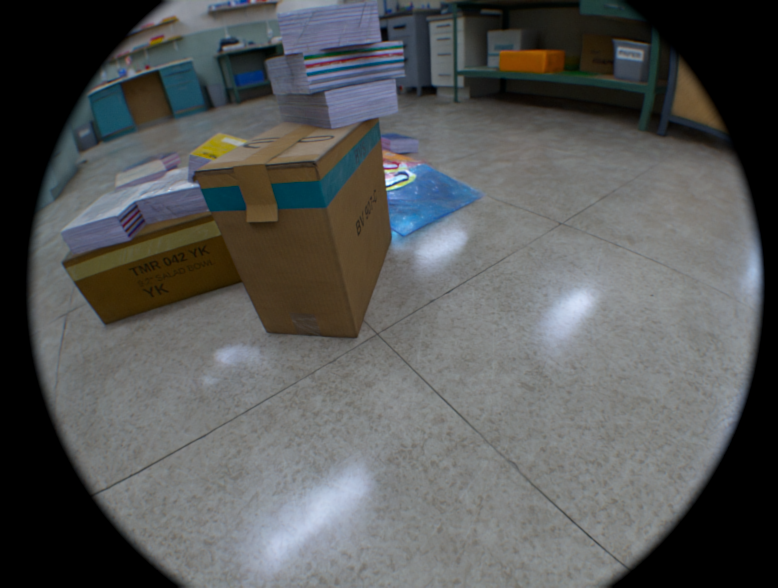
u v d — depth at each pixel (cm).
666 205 87.4
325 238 44.4
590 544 29.7
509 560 29.9
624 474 34.9
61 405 48.8
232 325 63.0
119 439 43.9
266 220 42.6
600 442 38.6
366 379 50.2
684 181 101.2
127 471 39.8
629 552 27.9
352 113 53.0
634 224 80.0
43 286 85.3
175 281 68.2
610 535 30.0
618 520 31.0
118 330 64.8
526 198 96.8
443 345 54.2
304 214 42.5
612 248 72.2
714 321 51.3
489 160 127.8
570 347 51.2
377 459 40.2
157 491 37.7
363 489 37.4
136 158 226.9
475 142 150.6
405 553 31.6
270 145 46.4
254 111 344.4
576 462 37.1
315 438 43.2
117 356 58.4
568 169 114.3
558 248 74.0
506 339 54.0
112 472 39.5
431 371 50.3
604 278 64.0
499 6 230.6
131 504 35.9
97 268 59.5
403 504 35.7
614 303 58.0
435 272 70.9
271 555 32.0
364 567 30.8
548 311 58.2
